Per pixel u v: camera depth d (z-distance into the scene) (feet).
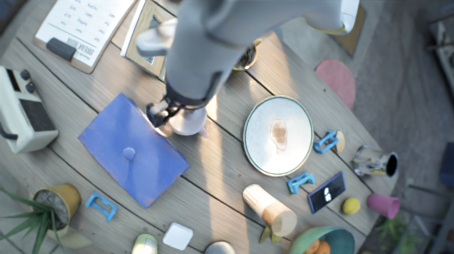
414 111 5.725
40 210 0.920
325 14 0.634
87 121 1.344
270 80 1.663
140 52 0.714
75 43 1.294
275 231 1.071
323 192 1.757
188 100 0.788
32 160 1.221
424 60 6.111
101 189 1.363
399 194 5.557
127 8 1.384
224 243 1.488
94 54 1.334
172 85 0.737
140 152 1.201
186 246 1.502
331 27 0.838
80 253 2.126
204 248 1.538
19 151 0.917
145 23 1.125
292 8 0.285
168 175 1.238
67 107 1.304
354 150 1.890
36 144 1.051
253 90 1.631
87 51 1.320
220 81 0.685
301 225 1.744
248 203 1.483
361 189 1.933
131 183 1.185
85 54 1.317
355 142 1.893
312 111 1.758
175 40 0.544
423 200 6.157
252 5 0.277
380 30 5.304
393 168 1.610
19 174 1.184
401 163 5.511
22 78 1.058
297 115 1.680
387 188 2.060
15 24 2.974
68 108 1.306
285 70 1.696
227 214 1.582
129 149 1.120
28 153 1.213
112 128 1.161
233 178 1.591
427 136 6.059
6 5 2.533
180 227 1.455
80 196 1.307
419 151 5.887
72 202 1.146
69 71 1.303
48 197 1.027
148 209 1.443
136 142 1.195
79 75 1.323
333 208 1.836
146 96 1.445
